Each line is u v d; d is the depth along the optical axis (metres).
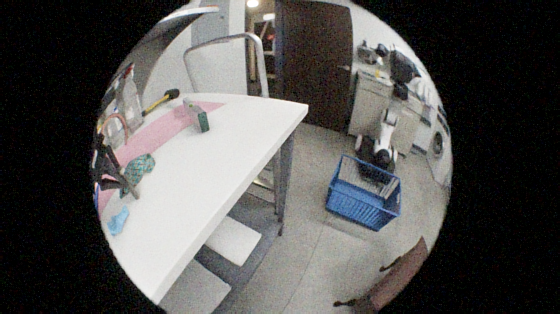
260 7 2.260
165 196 0.224
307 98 2.078
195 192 0.234
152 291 0.091
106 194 0.200
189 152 0.314
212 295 0.519
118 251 0.111
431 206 1.031
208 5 0.514
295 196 1.349
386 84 1.330
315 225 1.131
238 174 0.265
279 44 1.761
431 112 1.304
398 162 1.666
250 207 1.268
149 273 0.116
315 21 1.277
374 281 0.688
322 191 1.380
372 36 1.253
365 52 1.536
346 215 1.173
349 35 1.215
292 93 2.134
